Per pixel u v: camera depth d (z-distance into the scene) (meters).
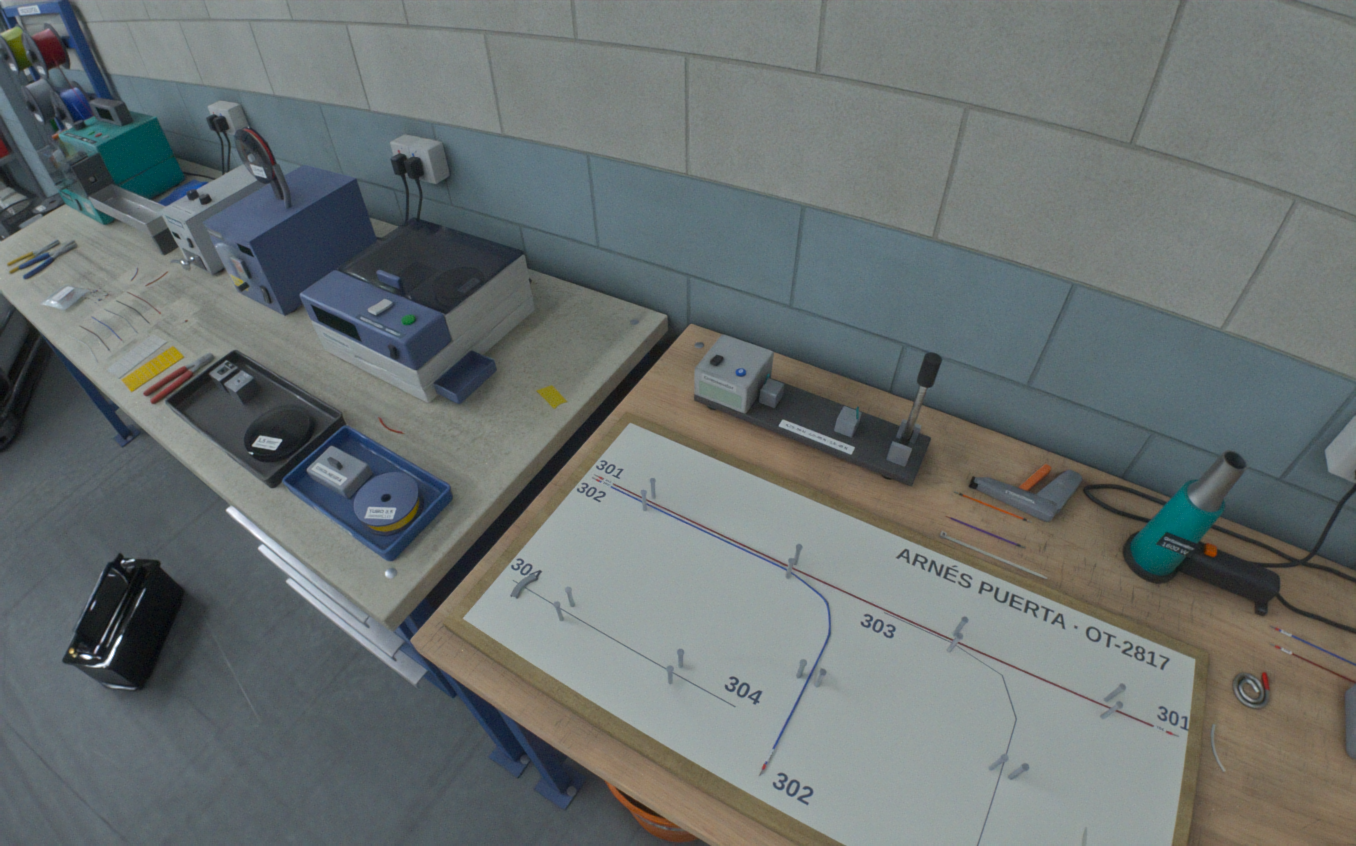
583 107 1.090
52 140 2.421
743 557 0.878
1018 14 0.663
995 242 0.852
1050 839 0.593
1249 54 0.548
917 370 1.058
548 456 1.085
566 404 1.129
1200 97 0.603
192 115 1.885
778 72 0.871
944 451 1.008
